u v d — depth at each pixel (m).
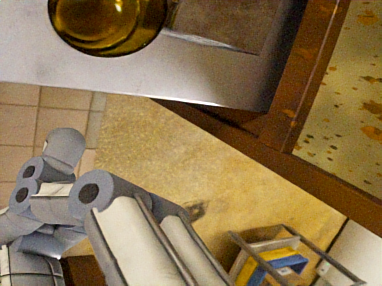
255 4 0.242
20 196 0.101
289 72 0.348
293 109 0.341
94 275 1.465
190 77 0.327
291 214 2.281
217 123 0.469
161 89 0.319
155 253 0.070
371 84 0.280
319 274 2.920
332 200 0.295
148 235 0.075
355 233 2.644
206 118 0.495
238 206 1.955
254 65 0.354
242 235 2.131
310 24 0.321
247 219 2.064
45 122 1.196
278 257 1.951
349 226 2.706
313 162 0.337
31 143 1.209
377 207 0.254
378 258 2.418
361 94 0.290
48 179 0.124
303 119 0.346
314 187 0.315
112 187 0.081
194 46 0.311
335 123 0.315
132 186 0.090
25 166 0.130
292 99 0.343
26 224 0.102
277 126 0.361
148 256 0.069
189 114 0.540
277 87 0.386
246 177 1.857
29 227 0.103
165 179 1.598
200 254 0.092
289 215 2.275
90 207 0.081
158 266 0.067
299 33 0.335
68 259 1.533
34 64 0.253
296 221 2.366
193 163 1.628
